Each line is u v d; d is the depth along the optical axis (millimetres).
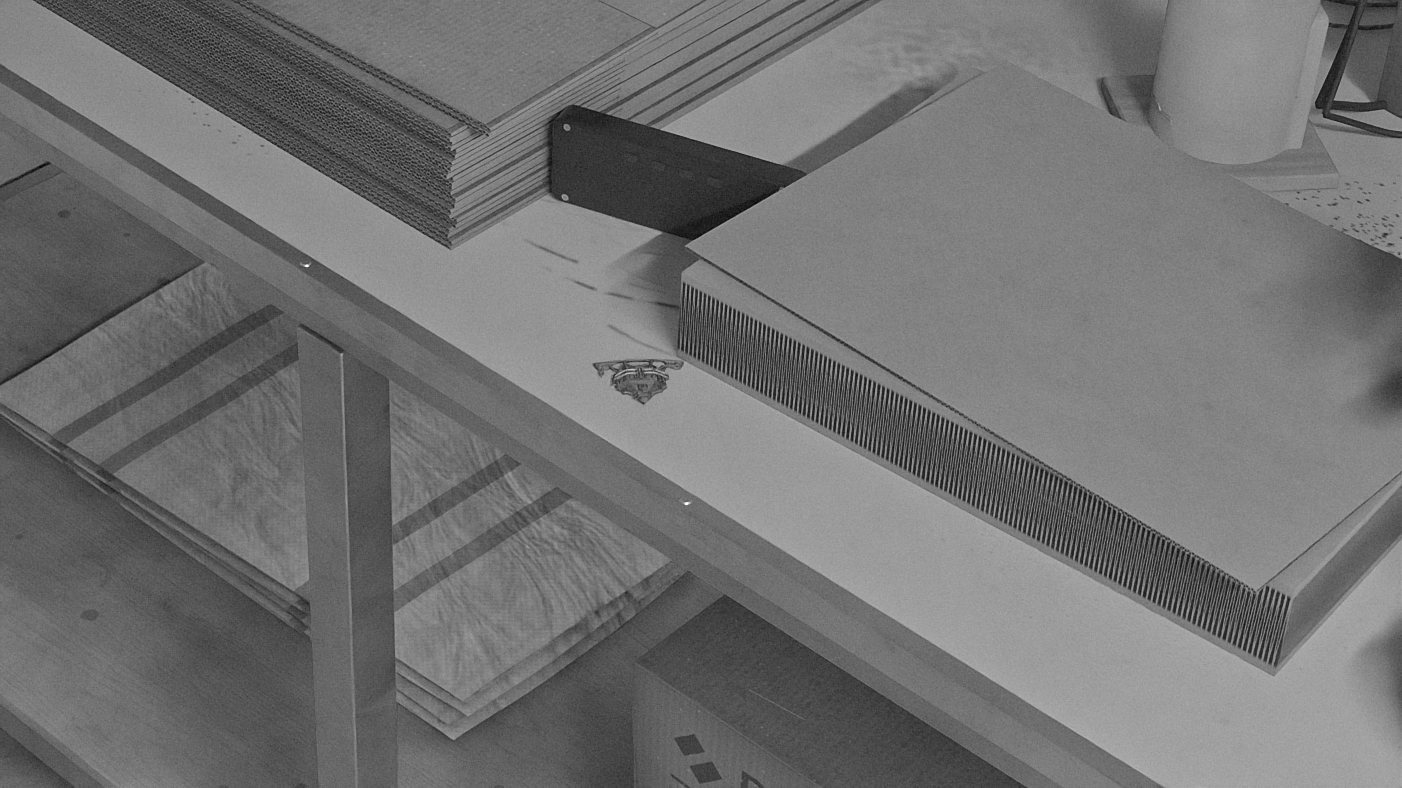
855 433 1553
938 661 1434
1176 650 1451
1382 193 1787
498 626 2308
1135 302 1577
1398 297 1593
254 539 2372
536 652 2297
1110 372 1526
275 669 2308
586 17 1727
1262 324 1567
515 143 1693
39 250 2734
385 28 1705
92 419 2488
